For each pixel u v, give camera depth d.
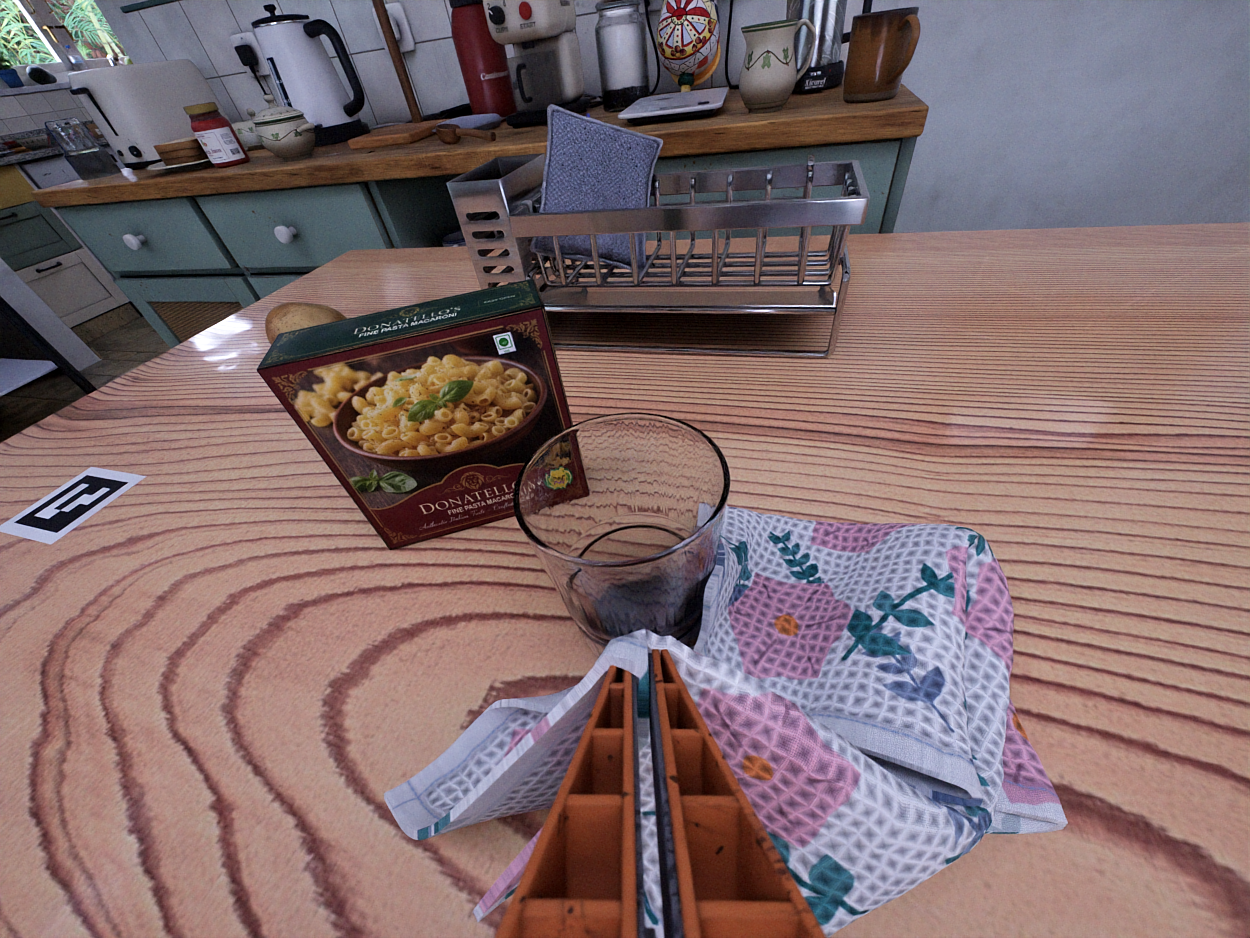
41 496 0.382
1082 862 0.158
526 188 0.413
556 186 0.393
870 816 0.131
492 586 0.267
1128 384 0.328
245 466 0.379
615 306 0.413
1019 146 0.994
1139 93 0.901
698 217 0.347
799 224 0.333
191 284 1.209
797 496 0.289
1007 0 0.865
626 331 0.472
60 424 0.467
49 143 2.890
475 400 0.243
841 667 0.183
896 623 0.185
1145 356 0.348
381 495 0.266
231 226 1.056
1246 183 0.946
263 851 0.187
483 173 0.432
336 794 0.199
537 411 0.257
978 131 0.995
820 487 0.292
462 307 0.230
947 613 0.183
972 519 0.262
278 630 0.262
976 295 0.443
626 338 0.461
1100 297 0.415
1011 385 0.342
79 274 2.838
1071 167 0.996
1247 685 0.190
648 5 0.965
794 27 0.664
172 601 0.286
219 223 1.059
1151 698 0.190
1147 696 0.191
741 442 0.331
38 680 0.257
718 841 0.071
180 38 1.262
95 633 0.275
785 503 0.286
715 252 0.365
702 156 0.738
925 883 0.159
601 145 0.394
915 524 0.228
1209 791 0.168
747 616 0.223
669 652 0.126
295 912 0.173
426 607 0.262
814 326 0.436
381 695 0.228
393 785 0.199
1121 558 0.235
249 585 0.288
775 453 0.319
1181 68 0.867
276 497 0.346
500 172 0.457
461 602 0.262
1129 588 0.224
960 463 0.293
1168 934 0.145
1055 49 0.890
